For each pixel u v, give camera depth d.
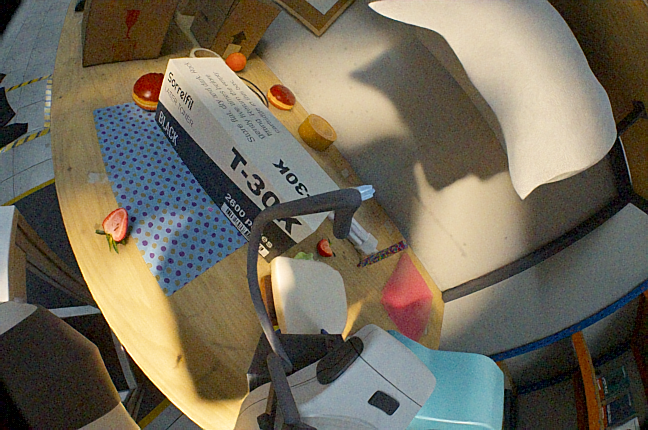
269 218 0.100
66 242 0.486
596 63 0.181
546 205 0.445
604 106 0.133
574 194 0.384
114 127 0.221
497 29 0.165
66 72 0.145
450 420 0.163
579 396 0.323
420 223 0.666
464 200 0.573
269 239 0.295
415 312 0.512
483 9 0.161
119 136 0.225
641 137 0.137
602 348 0.370
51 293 0.343
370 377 0.086
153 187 0.247
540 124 0.186
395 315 0.465
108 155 0.204
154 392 0.500
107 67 0.226
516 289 0.569
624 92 0.138
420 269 0.667
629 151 0.200
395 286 0.526
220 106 0.244
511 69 0.179
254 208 0.277
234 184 0.271
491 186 0.519
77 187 0.155
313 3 0.511
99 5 0.111
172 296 0.207
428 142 0.563
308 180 0.293
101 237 0.166
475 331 0.705
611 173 0.288
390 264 0.561
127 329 0.147
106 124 0.210
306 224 0.254
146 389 0.483
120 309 0.151
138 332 0.155
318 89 0.647
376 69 0.544
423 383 0.094
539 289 0.522
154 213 0.234
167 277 0.213
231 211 0.301
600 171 0.313
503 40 0.166
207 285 0.247
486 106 0.293
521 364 0.637
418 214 0.658
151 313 0.178
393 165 0.638
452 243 0.637
